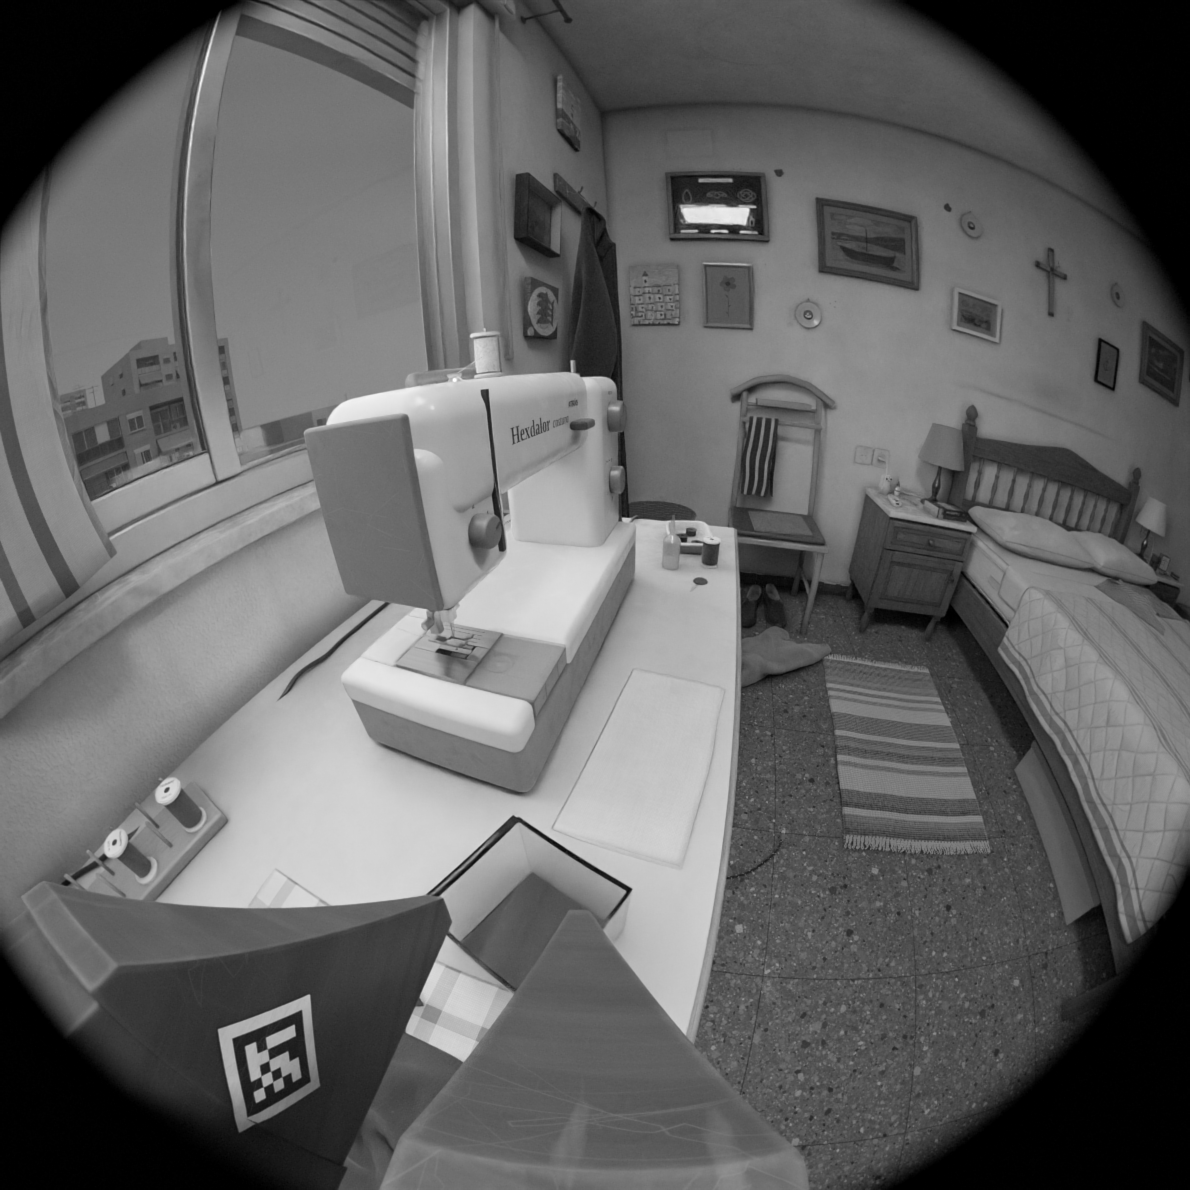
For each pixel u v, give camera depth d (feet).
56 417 0.357
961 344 3.815
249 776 1.001
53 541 0.386
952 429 4.020
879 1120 0.721
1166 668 1.348
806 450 5.586
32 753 0.489
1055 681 2.347
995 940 1.502
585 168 3.662
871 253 3.736
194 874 0.674
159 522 1.032
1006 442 3.992
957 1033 1.022
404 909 0.236
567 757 1.120
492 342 1.141
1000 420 4.024
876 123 2.489
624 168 4.234
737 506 6.401
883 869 2.493
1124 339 1.993
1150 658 1.554
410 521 0.700
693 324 5.257
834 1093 1.052
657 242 4.764
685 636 1.589
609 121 3.813
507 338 2.885
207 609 1.174
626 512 5.042
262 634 1.426
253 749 1.099
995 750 3.152
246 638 1.351
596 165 3.973
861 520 5.649
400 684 0.982
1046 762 2.331
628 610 1.775
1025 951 1.253
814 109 2.750
